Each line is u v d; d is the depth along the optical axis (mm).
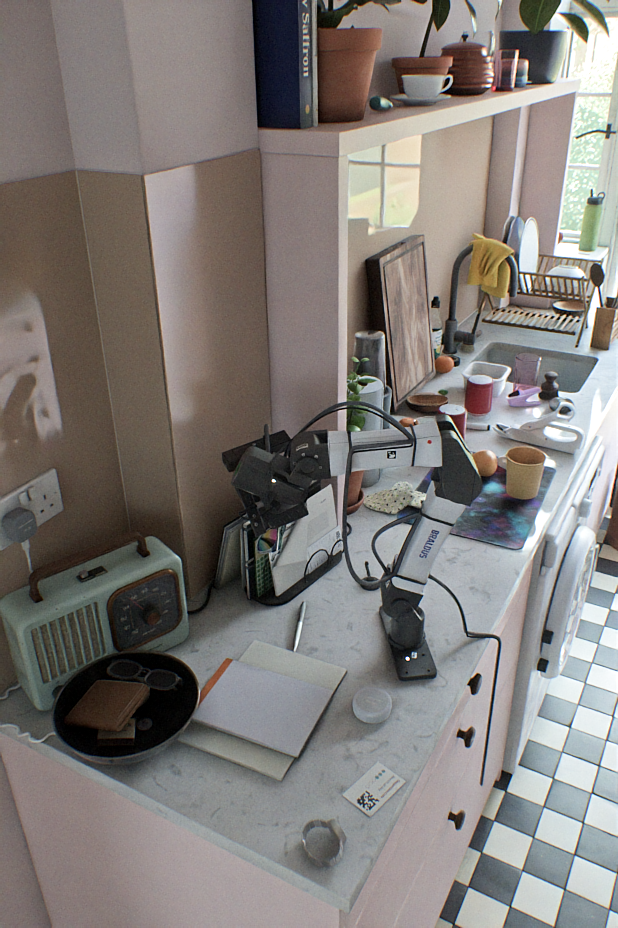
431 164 2453
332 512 1683
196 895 1272
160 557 1371
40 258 1233
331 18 1454
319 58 1441
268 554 1567
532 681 2142
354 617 1536
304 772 1214
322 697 1328
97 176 1241
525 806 2192
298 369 1632
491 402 2293
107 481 1495
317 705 1312
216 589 1620
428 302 2490
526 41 2454
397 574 1358
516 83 2362
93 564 1356
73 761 1247
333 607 1564
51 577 1325
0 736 1375
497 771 2200
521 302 3264
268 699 1326
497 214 3037
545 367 2855
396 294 2275
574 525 2070
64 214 1256
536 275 2769
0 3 1080
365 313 2263
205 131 1309
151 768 1225
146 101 1173
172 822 1206
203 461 1517
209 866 1209
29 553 1356
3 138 1132
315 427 1677
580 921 1906
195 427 1468
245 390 1595
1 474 1261
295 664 1412
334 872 1068
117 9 1102
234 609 1563
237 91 1361
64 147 1233
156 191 1229
